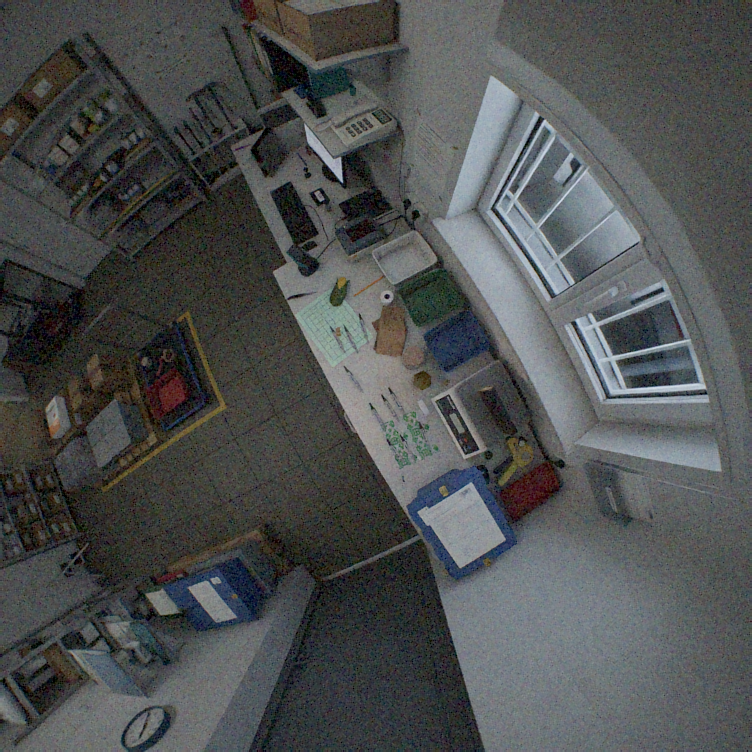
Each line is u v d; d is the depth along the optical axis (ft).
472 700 1.488
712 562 1.157
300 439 7.080
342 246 4.314
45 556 4.731
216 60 3.961
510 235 3.475
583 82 0.863
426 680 2.468
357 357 4.433
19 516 4.297
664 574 1.516
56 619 3.225
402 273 4.528
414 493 4.270
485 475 4.171
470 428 4.092
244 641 3.717
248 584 4.998
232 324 7.314
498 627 2.314
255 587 5.139
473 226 3.653
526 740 0.846
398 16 1.439
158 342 6.781
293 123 4.470
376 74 2.271
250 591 4.881
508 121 2.036
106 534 6.714
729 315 0.847
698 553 1.368
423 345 4.449
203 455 7.026
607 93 0.798
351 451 7.061
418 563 5.708
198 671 2.797
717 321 0.945
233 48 3.796
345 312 4.479
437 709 1.908
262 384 7.187
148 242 7.570
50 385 7.154
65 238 5.408
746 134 0.319
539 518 3.891
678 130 0.603
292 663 3.364
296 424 7.110
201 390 6.733
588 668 1.209
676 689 0.542
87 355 7.253
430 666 2.707
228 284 7.408
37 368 7.211
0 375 5.503
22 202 3.103
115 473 6.824
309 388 7.182
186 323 7.322
